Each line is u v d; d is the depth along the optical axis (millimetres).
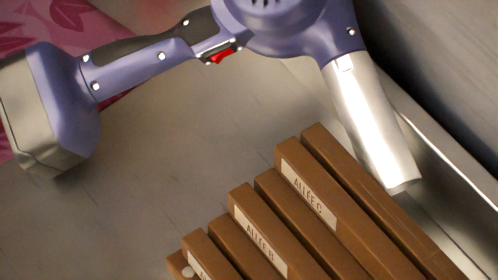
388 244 761
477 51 783
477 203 801
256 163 898
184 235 858
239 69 956
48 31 980
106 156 902
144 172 893
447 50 812
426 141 822
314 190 788
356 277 772
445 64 822
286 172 811
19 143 833
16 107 837
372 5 869
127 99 937
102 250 850
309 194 795
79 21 987
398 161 805
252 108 931
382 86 830
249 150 905
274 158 820
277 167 823
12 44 972
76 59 859
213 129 918
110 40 974
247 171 893
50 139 829
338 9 831
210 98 937
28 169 841
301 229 795
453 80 823
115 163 898
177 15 993
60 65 845
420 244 761
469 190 802
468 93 815
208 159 900
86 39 975
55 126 829
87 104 854
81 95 850
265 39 838
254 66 958
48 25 985
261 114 927
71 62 857
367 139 811
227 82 948
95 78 849
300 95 939
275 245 787
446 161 812
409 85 876
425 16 816
